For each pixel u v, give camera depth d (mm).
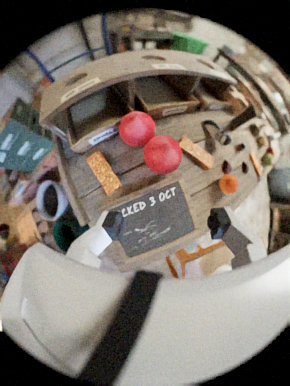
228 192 235
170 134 263
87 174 263
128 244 270
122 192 269
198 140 267
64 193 792
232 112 260
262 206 1153
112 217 72
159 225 269
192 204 268
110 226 66
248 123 266
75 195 248
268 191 1147
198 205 278
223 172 274
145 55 99
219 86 181
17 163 367
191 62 101
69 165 259
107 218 72
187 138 251
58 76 668
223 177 241
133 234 269
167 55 97
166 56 98
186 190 265
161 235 271
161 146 168
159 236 271
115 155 263
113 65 100
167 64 103
